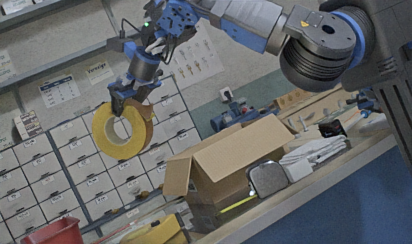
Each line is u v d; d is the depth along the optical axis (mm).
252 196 1197
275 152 1423
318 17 824
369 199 1180
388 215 1195
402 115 911
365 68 880
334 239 1133
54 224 1478
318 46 780
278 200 1102
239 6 823
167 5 856
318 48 781
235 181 1370
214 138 1577
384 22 849
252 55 3571
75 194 2820
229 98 3399
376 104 1418
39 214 2738
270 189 1170
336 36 801
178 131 3061
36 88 3027
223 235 1034
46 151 2792
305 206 1117
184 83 3353
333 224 1137
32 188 2741
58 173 2800
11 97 2969
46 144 2796
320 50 782
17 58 3008
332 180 1133
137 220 1593
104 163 2899
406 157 938
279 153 1427
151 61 1075
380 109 1406
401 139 935
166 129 3052
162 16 899
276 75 3620
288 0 3734
